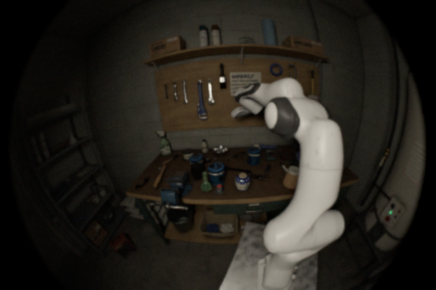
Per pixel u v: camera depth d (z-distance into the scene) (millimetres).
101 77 1035
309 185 220
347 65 781
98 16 506
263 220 1193
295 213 236
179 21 812
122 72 1027
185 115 1186
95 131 1320
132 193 743
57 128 689
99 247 788
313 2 522
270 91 381
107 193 1180
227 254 1022
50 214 430
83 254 652
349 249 607
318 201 200
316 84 945
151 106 1183
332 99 991
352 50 670
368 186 850
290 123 257
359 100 913
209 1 704
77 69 810
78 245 650
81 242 718
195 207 1460
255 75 993
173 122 1221
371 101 754
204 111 1103
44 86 395
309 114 252
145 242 1113
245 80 1019
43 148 410
